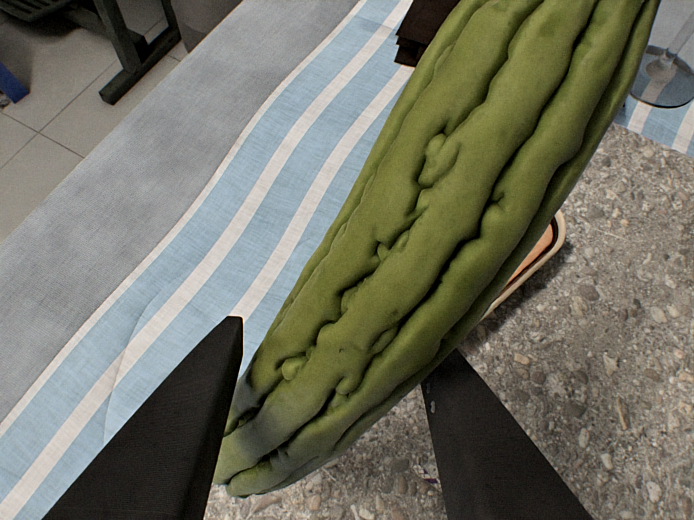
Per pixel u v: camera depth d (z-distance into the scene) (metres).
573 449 0.242
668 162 0.321
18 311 0.264
